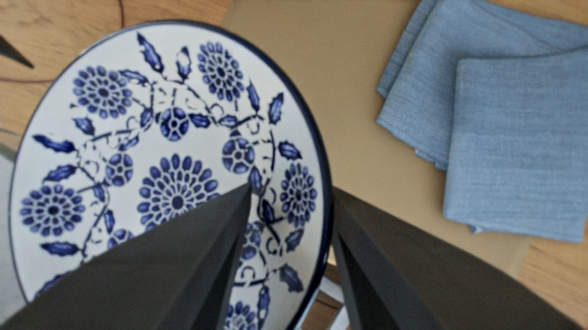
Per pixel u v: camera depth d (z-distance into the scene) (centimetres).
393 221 8.6
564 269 34.8
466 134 32.4
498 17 35.1
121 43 12.5
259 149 12.3
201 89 12.9
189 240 7.2
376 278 7.4
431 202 34.9
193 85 13.0
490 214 33.7
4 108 34.6
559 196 32.5
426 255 7.0
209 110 13.0
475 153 32.8
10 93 34.7
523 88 33.6
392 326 8.6
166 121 13.6
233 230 9.2
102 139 14.1
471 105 32.6
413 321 5.8
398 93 33.8
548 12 36.6
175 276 5.9
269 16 35.9
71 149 14.0
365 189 34.8
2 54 11.6
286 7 36.0
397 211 34.7
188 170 13.2
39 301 5.0
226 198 9.9
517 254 34.7
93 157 14.2
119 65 13.0
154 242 7.0
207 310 8.6
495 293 5.7
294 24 35.9
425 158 35.0
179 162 13.3
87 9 35.5
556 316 5.2
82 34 35.3
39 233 13.5
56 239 13.7
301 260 10.4
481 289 5.9
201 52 11.9
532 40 34.7
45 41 35.2
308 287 9.8
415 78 33.8
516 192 33.1
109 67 13.0
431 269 6.5
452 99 34.4
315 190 10.1
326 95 35.4
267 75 10.7
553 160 32.6
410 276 6.2
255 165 12.4
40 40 35.2
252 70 11.1
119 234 13.9
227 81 12.2
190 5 35.8
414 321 5.8
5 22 35.2
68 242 13.9
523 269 34.7
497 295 5.7
